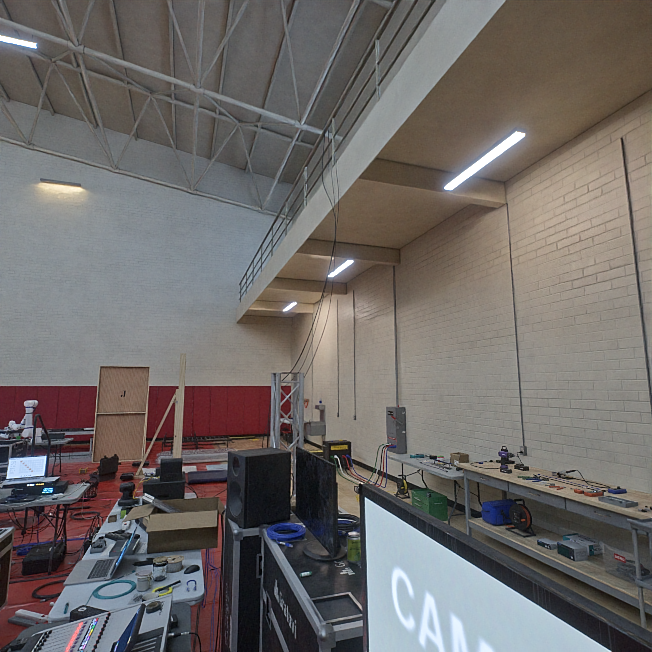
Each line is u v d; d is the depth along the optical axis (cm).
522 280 543.9
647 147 401.7
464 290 656.6
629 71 377.5
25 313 1420.8
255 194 1745.9
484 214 620.1
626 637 13.7
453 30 328.2
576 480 439.4
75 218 1511.9
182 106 1377.6
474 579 21.2
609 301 430.7
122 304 1522.4
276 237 1749.2
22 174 1476.7
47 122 1526.5
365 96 1077.1
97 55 1013.9
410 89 389.8
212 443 1391.2
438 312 721.4
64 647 169.1
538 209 524.2
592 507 366.5
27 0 1083.2
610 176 435.9
